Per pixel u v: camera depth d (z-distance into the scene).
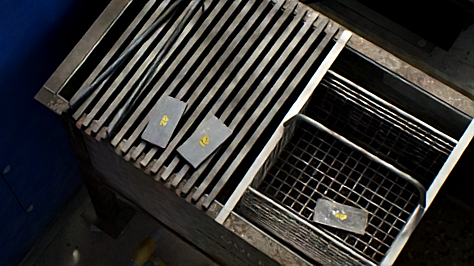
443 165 1.820
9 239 2.671
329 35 1.924
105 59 1.947
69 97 2.016
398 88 1.931
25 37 1.966
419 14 2.376
